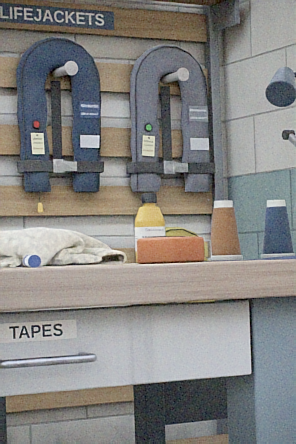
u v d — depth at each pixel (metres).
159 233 2.197
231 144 4.678
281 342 1.513
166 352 1.425
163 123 4.536
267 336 1.503
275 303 1.511
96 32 4.419
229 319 1.470
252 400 1.497
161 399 2.156
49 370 1.351
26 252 1.797
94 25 4.415
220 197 4.630
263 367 1.498
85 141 4.311
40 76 4.249
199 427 4.601
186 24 4.610
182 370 1.435
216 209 2.287
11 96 4.276
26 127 4.210
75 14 4.379
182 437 4.563
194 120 4.539
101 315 1.385
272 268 1.439
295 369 1.522
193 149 4.531
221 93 4.711
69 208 4.337
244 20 4.583
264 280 1.433
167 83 4.558
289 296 1.521
